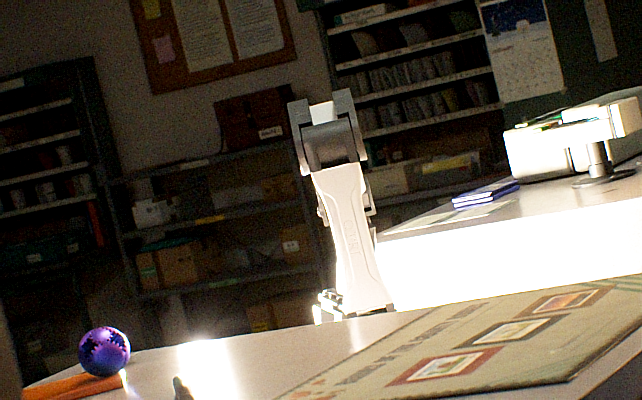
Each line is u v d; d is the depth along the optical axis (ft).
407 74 25.206
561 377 4.473
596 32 22.163
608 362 4.568
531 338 5.125
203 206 27.475
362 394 4.911
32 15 29.701
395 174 24.427
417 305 8.856
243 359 6.170
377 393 4.871
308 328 6.532
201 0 27.794
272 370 5.777
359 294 7.251
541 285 8.474
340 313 8.143
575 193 8.958
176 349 6.853
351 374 5.271
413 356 5.315
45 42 29.667
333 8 26.142
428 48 25.309
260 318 26.899
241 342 6.602
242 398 5.390
